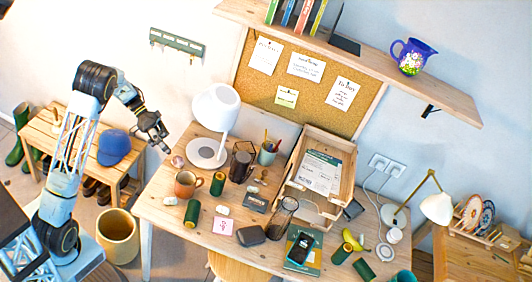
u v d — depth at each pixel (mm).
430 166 1532
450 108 1110
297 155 1373
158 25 1461
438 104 1116
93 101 938
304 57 1370
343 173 1456
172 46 1498
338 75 1379
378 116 1454
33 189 1974
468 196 1571
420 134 1445
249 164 1462
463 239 1469
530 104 1179
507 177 1430
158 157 2011
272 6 1095
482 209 1367
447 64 1215
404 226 1576
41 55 1761
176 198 1383
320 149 1524
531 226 1560
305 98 1490
